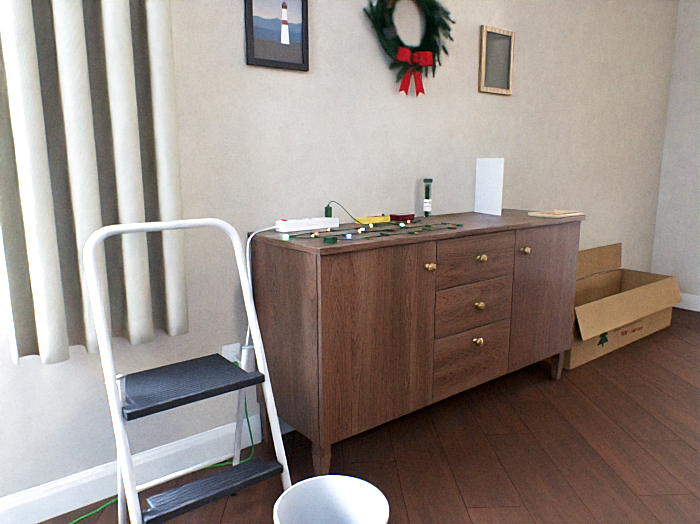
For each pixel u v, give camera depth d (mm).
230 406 1961
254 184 1888
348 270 1657
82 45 1352
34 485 1589
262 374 1492
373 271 1722
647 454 1960
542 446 2016
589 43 3065
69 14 1321
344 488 1339
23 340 1456
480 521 1600
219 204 1818
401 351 1858
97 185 1426
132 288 1521
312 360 1683
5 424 1518
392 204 2308
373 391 1802
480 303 2050
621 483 1786
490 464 1898
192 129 1724
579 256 3328
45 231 1353
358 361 1740
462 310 2032
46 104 1418
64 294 1512
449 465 1893
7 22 1249
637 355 2945
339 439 1739
